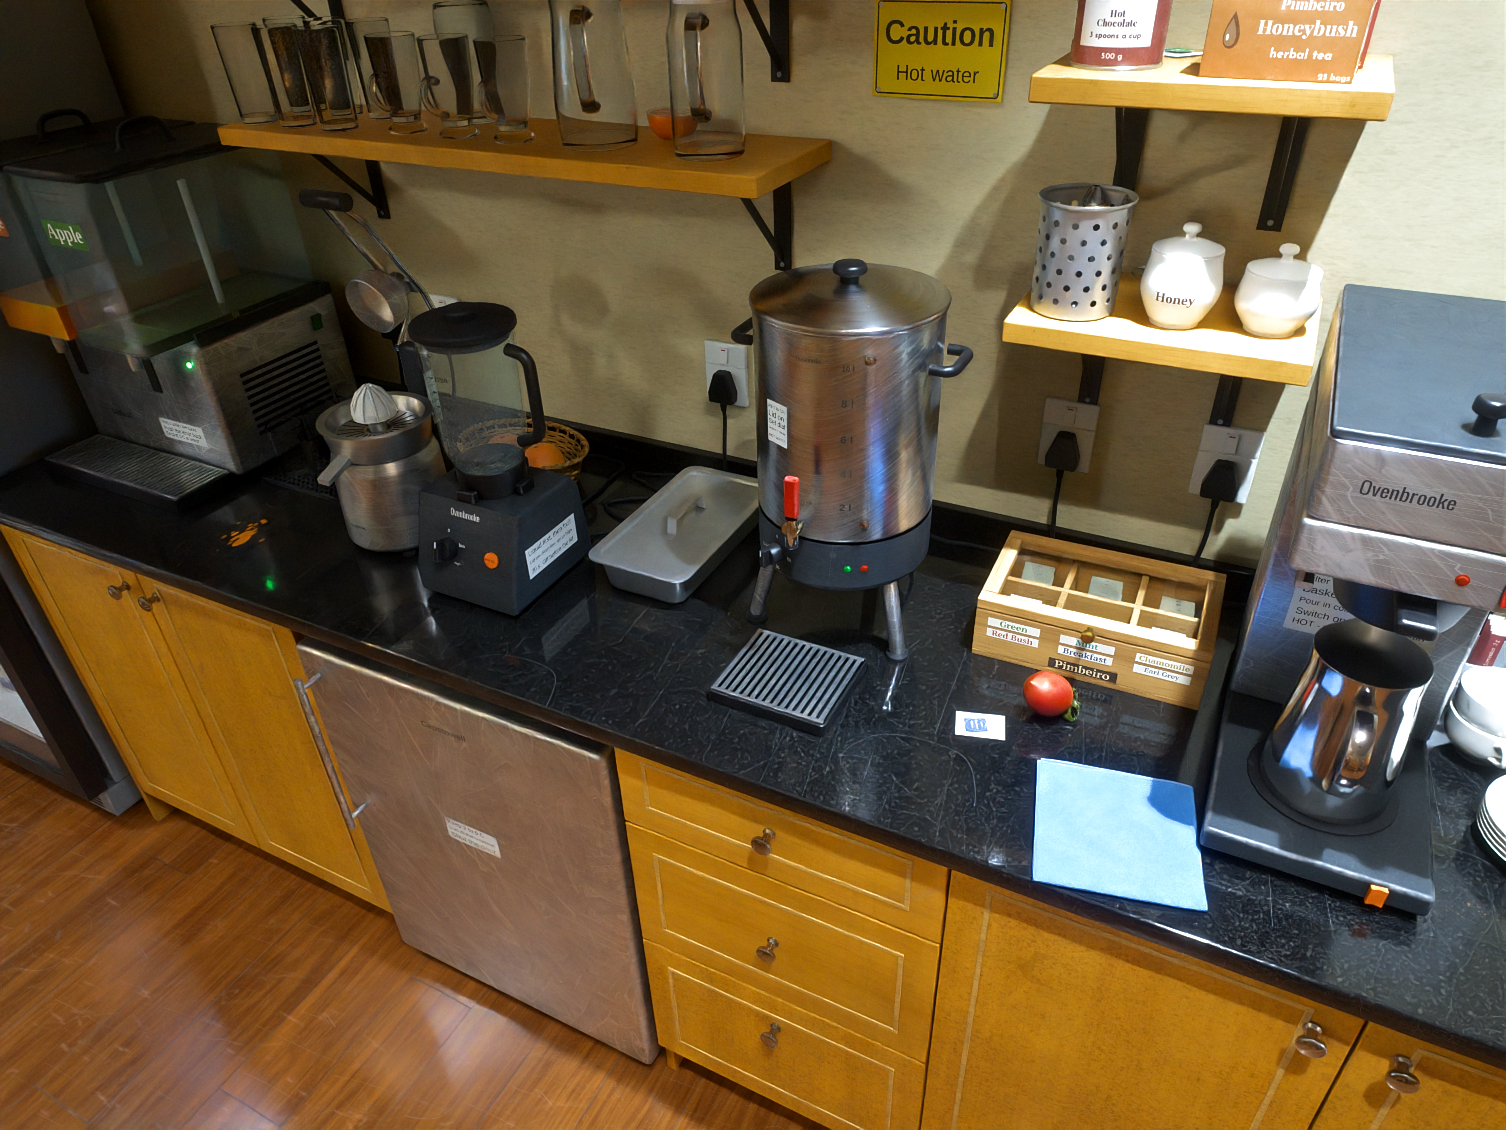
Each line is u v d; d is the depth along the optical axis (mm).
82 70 1927
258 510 1801
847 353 1149
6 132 1838
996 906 1186
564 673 1401
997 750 1253
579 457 1781
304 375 1945
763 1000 1539
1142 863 1093
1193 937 1026
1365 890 1036
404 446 1572
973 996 1291
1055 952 1180
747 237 1581
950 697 1337
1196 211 1273
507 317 1378
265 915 2157
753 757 1255
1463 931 1022
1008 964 1230
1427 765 1158
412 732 1579
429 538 1521
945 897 1223
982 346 1496
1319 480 860
